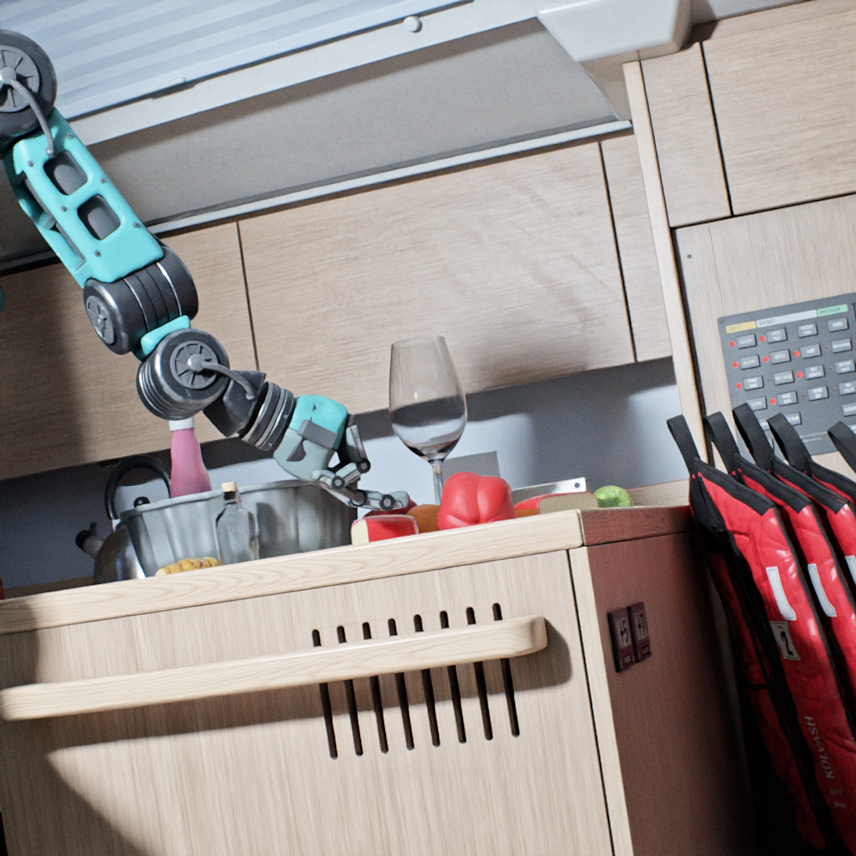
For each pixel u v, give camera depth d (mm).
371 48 2388
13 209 2768
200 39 2432
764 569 1877
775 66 2324
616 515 1672
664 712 1744
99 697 1583
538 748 1526
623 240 2603
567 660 1521
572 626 1521
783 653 1914
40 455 2879
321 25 2379
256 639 1607
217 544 1762
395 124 2605
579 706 1516
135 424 2829
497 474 2145
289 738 1595
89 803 1653
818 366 2305
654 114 2372
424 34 2362
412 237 2701
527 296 2644
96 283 1526
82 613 1658
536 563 1532
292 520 1774
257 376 1562
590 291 2615
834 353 2304
